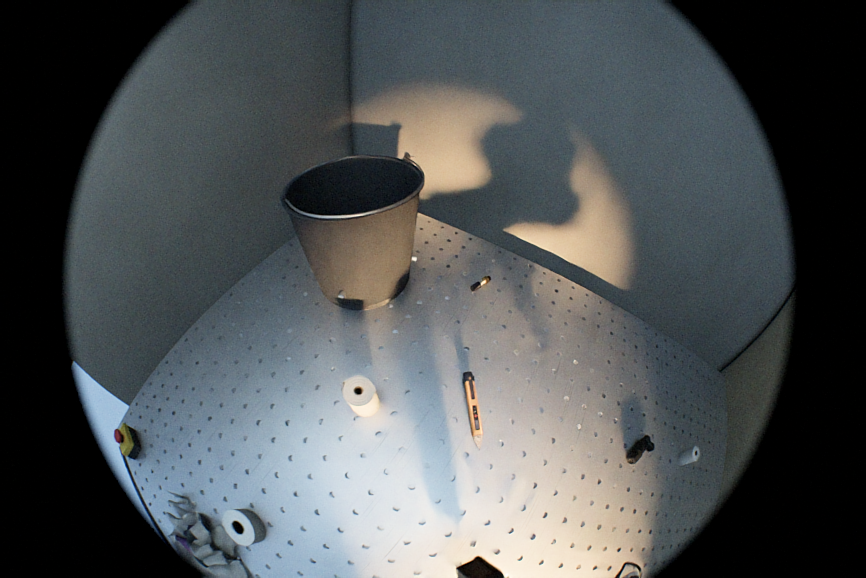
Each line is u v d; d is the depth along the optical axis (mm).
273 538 214
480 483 345
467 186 854
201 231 554
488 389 472
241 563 137
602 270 746
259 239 791
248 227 725
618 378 482
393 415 437
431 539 268
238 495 253
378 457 369
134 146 218
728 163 252
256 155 623
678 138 347
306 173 499
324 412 413
